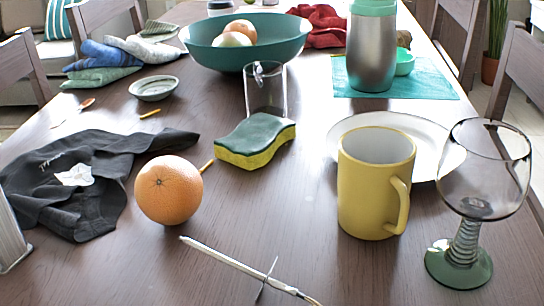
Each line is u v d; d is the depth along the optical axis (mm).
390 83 762
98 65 865
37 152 619
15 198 494
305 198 517
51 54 2441
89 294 398
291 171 569
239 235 468
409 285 384
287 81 836
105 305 386
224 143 586
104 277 419
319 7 1065
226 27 929
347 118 645
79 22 1075
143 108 773
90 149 631
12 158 647
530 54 608
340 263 420
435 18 1251
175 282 412
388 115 649
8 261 422
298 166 578
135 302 390
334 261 424
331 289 392
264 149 573
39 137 706
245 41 828
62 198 523
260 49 771
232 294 396
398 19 1228
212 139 657
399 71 810
